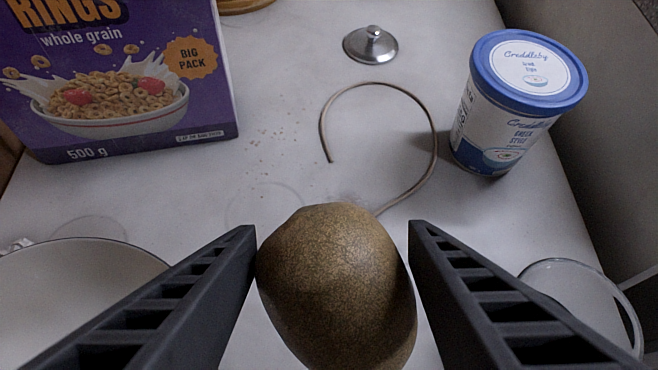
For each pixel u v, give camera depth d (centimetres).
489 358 5.1
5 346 25.1
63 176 37.5
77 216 35.3
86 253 25.5
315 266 8.9
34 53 28.2
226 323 8.5
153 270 25.0
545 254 35.6
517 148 35.3
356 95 45.1
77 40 28.2
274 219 36.2
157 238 34.6
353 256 9.2
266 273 9.6
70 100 32.3
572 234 36.9
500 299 6.6
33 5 25.5
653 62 33.0
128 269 25.7
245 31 50.3
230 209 36.5
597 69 39.8
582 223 37.6
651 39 33.2
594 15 40.2
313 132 41.9
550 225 37.3
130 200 36.5
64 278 25.9
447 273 7.6
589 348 5.2
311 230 9.5
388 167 40.0
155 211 36.0
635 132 34.9
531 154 41.8
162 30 29.1
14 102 31.2
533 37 34.6
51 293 26.0
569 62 33.1
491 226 36.9
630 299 74.2
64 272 25.7
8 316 25.1
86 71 30.4
